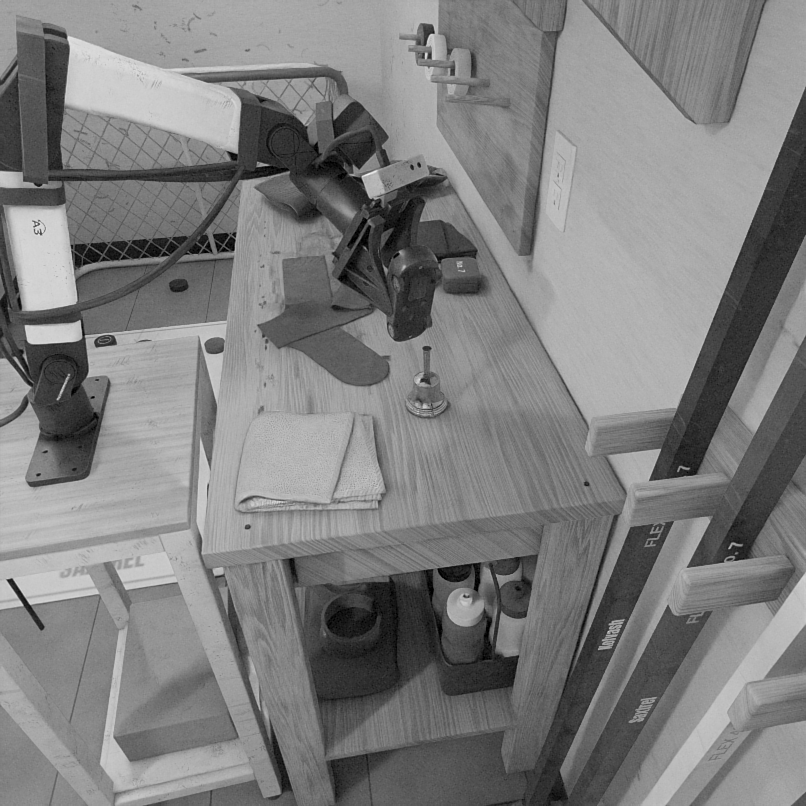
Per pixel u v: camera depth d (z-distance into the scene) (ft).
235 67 7.473
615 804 3.033
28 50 1.844
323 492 2.462
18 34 1.817
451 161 5.027
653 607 2.429
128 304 8.765
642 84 2.108
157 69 2.123
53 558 2.356
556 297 3.089
